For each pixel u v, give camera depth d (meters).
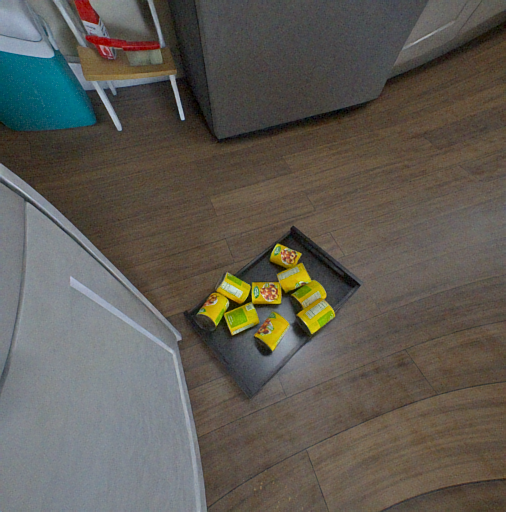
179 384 0.700
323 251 1.019
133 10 1.489
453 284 1.016
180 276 1.038
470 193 1.229
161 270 1.052
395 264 1.058
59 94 1.363
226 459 0.763
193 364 0.881
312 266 1.044
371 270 1.045
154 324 0.616
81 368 0.296
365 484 0.748
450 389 0.852
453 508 0.751
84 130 1.474
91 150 1.399
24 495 0.217
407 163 1.334
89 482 0.282
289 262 0.983
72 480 0.263
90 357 0.318
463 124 1.449
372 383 0.851
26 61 1.277
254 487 0.739
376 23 1.181
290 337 0.911
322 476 0.749
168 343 0.695
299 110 1.350
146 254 1.089
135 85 1.687
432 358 0.890
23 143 1.404
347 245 1.103
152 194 1.249
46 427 0.230
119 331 0.423
